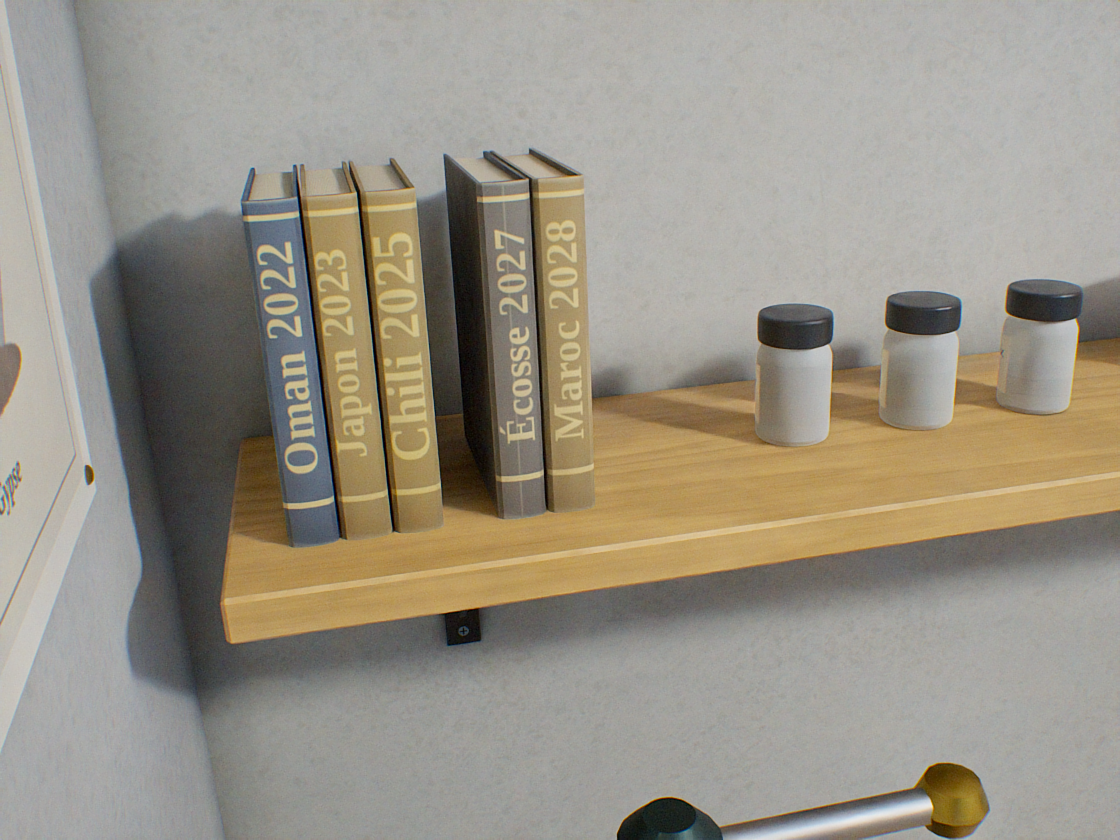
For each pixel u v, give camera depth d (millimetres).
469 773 764
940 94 676
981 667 834
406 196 469
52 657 387
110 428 532
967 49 670
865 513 522
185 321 622
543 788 782
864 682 814
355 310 479
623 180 651
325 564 493
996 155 698
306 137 604
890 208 694
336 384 488
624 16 620
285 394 484
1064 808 905
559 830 798
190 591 676
